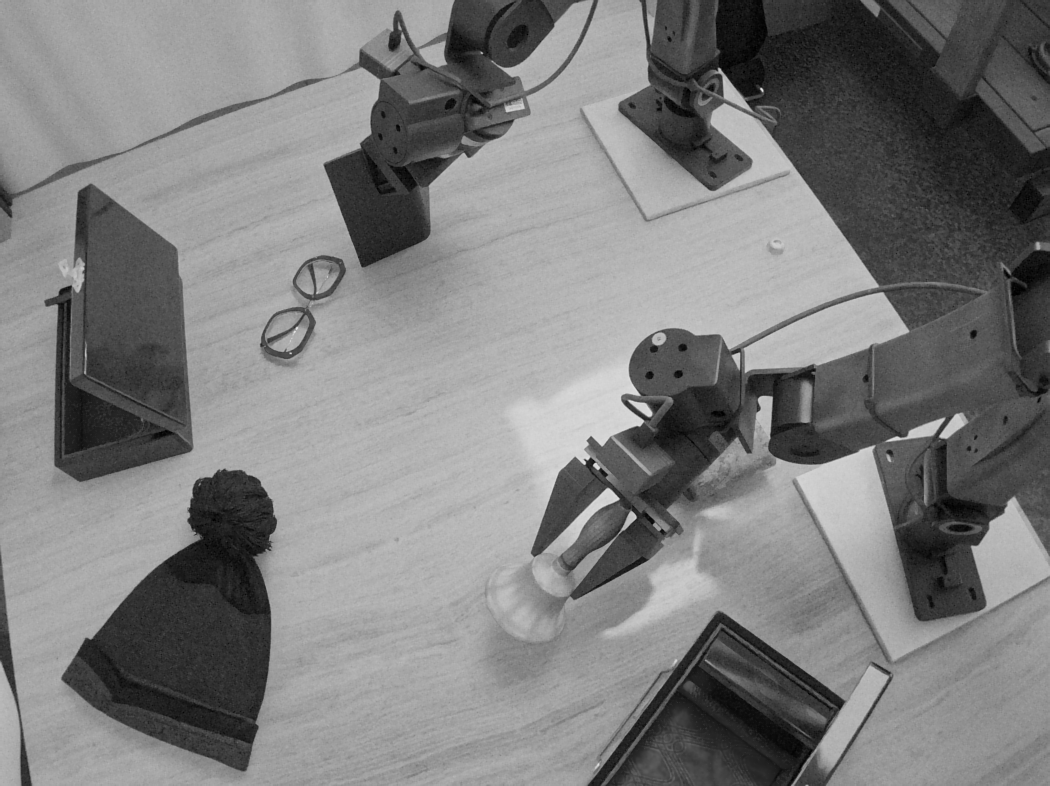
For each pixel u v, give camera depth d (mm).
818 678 715
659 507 608
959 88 1413
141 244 842
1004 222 1861
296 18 1016
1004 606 730
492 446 841
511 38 644
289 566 794
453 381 878
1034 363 406
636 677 728
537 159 1016
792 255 928
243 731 700
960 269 1805
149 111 1044
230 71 1050
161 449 833
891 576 743
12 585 796
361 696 733
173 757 712
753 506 795
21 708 736
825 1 1665
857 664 718
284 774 703
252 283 955
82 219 765
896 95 2070
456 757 704
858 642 727
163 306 843
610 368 874
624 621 752
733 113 1023
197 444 861
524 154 1021
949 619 720
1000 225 1857
